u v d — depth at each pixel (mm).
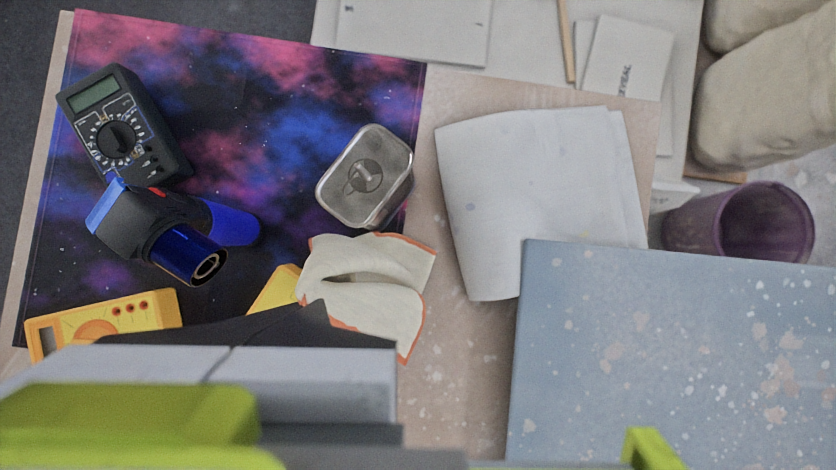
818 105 768
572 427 310
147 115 326
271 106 353
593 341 313
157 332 89
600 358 312
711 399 313
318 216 350
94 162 323
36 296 343
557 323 313
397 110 355
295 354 76
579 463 69
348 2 1031
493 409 348
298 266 348
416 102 356
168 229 202
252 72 354
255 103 353
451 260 352
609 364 312
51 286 343
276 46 356
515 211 318
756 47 932
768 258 984
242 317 106
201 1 1149
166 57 353
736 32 1026
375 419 70
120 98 325
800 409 314
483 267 319
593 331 313
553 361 312
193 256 199
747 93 928
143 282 345
